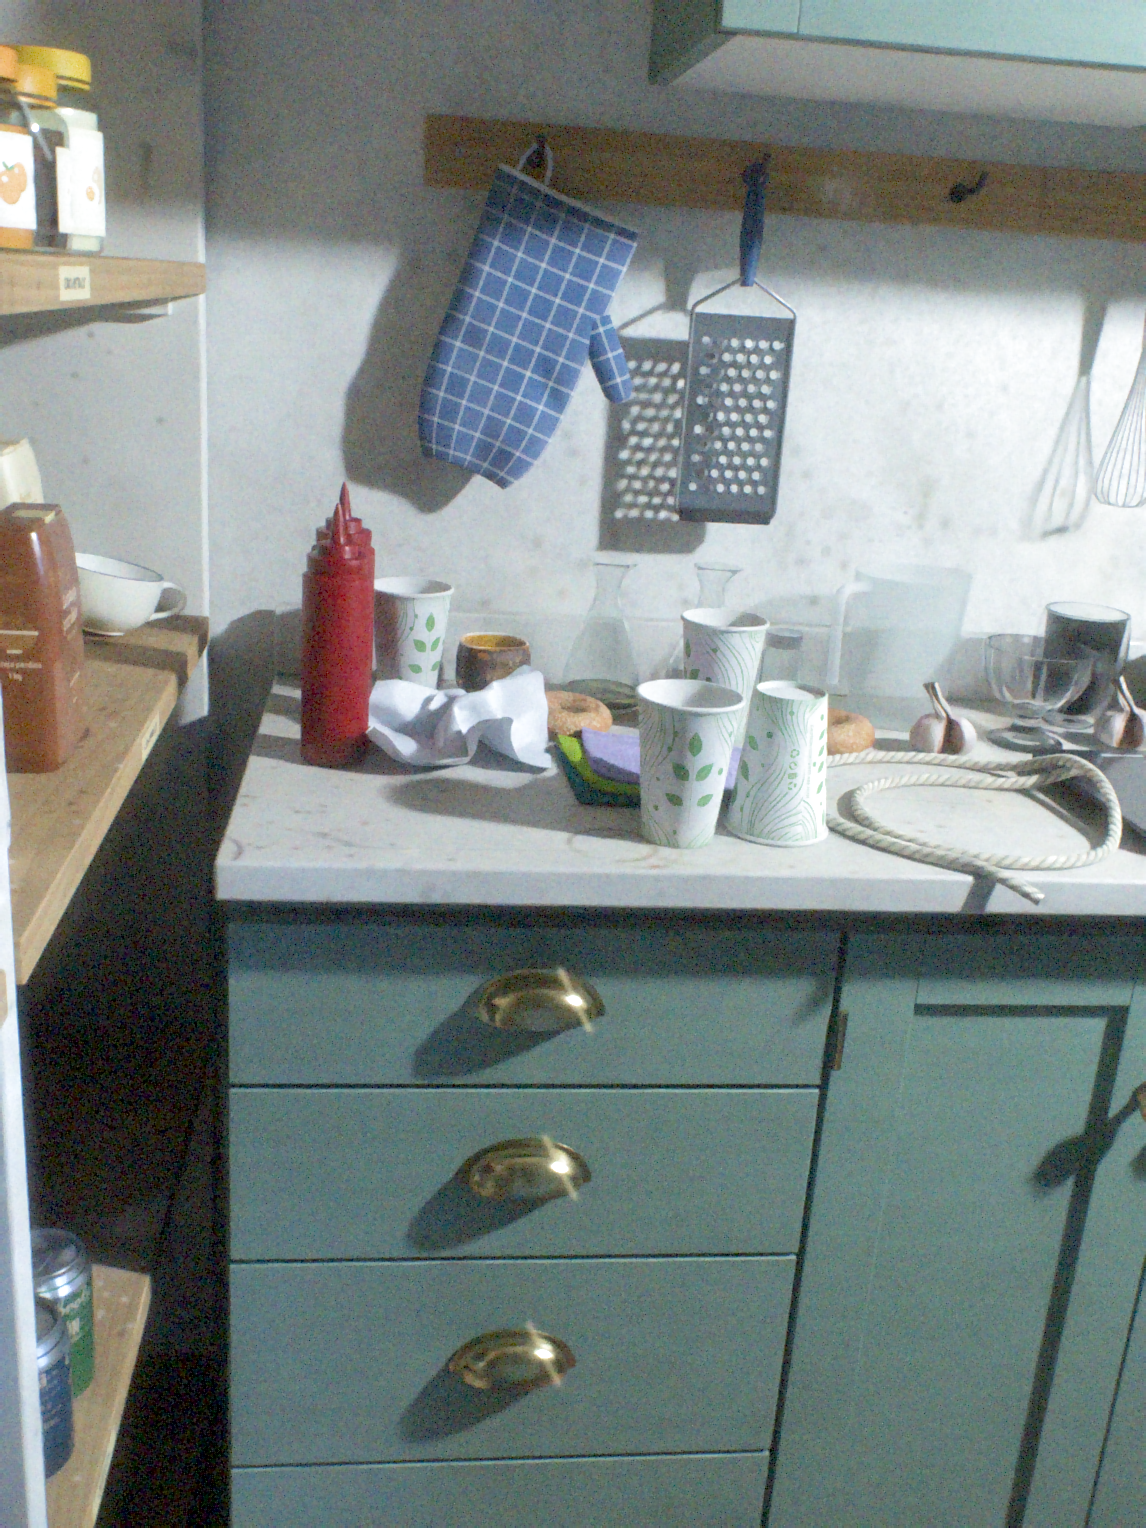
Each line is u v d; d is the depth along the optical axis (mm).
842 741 1287
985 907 1055
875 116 1356
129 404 1324
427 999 1073
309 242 1336
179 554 1372
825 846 1084
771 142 1353
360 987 1064
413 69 1300
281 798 1102
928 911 1051
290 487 1404
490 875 1004
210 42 1275
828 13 1020
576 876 1011
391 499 1418
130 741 1018
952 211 1373
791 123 1349
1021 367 1445
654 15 1286
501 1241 1148
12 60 794
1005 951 1115
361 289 1354
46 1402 919
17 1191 738
